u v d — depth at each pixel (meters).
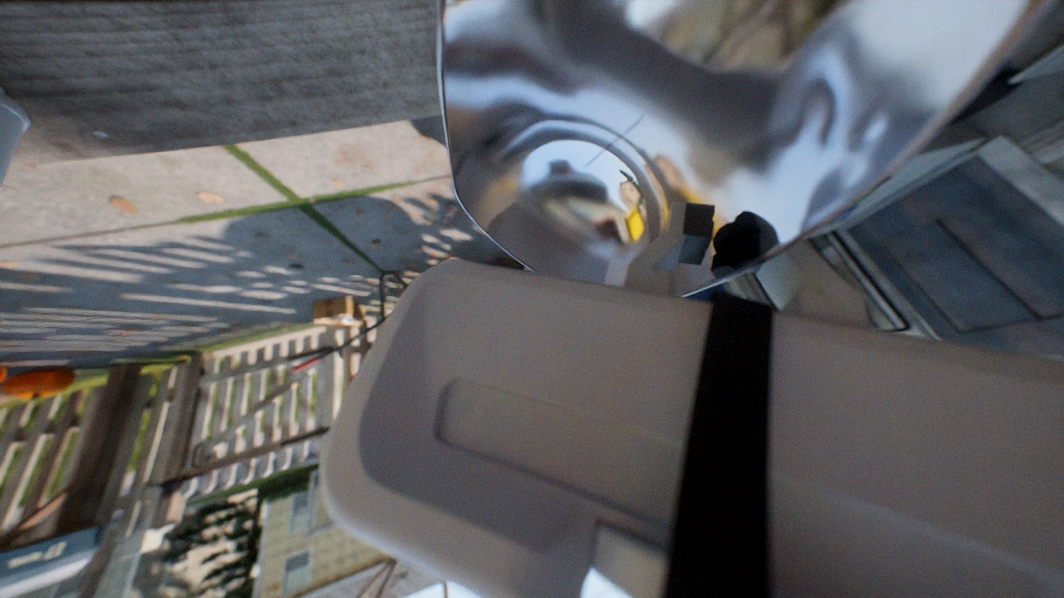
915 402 0.073
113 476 2.544
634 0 0.104
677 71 0.120
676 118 0.138
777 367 0.080
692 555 0.055
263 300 2.341
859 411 0.074
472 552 0.063
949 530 0.064
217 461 2.510
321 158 1.441
